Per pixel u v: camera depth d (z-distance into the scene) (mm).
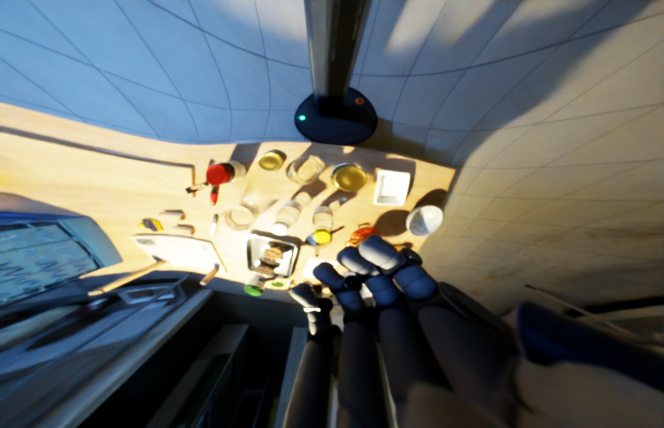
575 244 1494
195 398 2258
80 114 1094
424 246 1573
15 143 390
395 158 392
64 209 494
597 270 1624
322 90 508
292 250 536
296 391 51
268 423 3992
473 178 1191
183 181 414
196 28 875
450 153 1099
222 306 2467
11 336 1670
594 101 1005
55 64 1004
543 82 950
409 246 526
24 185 459
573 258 1575
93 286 2059
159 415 2232
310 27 371
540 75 938
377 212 467
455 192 1265
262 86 928
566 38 900
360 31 389
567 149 1106
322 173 420
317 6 331
